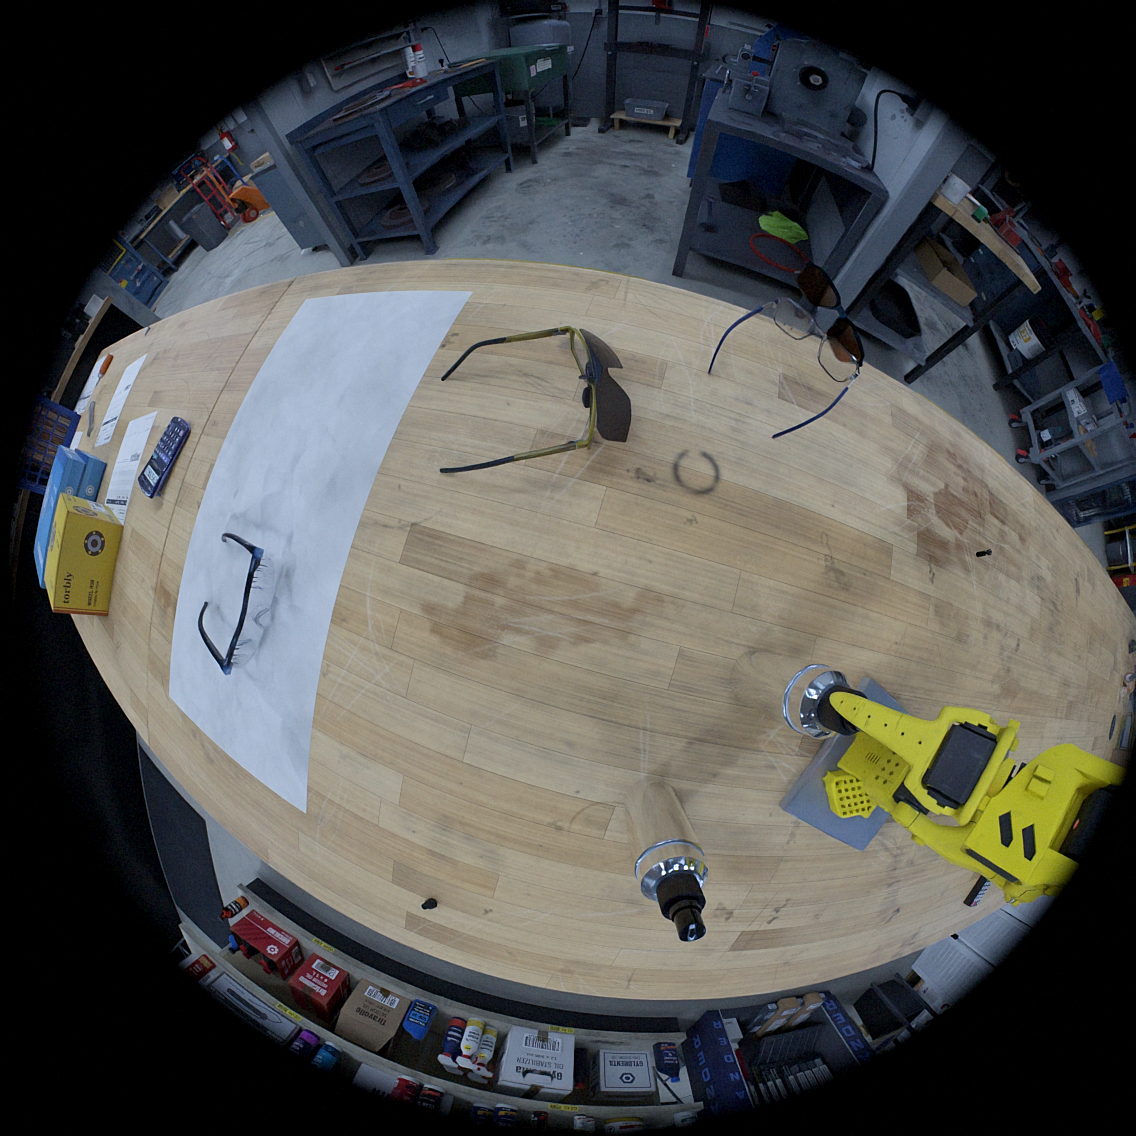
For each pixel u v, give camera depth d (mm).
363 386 347
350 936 878
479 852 278
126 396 384
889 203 545
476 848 279
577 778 291
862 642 306
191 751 280
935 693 295
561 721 299
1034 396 1092
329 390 348
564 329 314
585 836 282
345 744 292
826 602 312
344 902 259
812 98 431
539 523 323
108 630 301
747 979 240
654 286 365
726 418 338
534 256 1328
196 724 287
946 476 333
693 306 361
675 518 323
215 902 811
